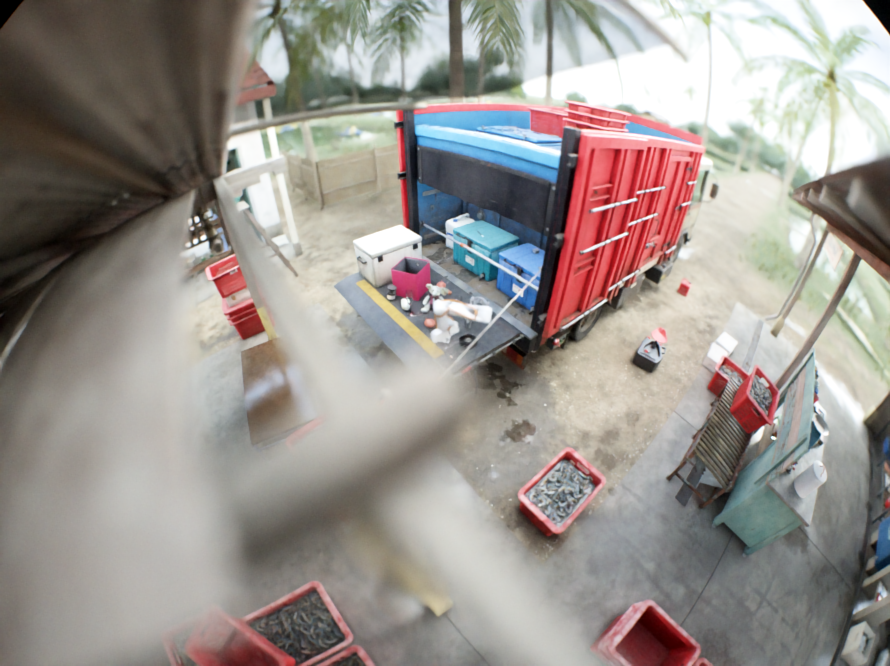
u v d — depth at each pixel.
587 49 0.631
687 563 2.003
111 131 0.390
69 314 0.470
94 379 0.301
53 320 0.471
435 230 3.523
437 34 0.570
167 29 0.206
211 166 1.136
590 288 2.722
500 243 3.132
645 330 3.979
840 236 1.750
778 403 2.412
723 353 3.444
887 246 0.475
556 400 3.233
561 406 3.181
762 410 2.210
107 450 0.224
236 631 1.494
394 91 1.047
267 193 5.351
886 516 1.250
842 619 0.917
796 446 1.418
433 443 0.311
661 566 2.032
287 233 6.177
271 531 0.231
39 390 0.288
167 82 0.356
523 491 2.277
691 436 2.848
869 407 2.702
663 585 1.921
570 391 3.307
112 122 0.356
